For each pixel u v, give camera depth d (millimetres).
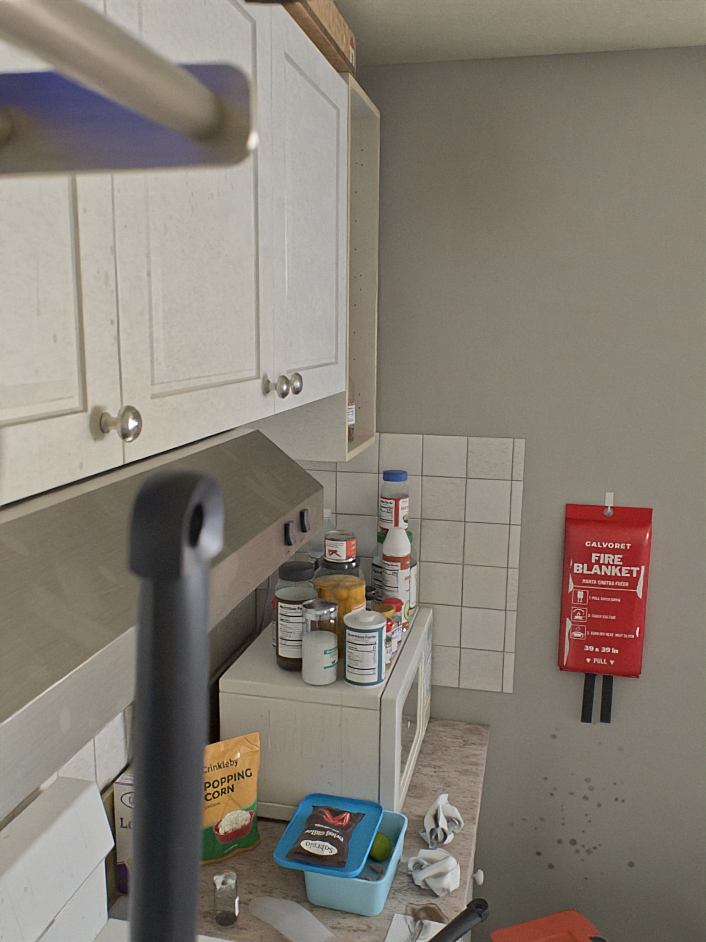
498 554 1990
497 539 1984
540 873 2121
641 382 1854
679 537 1895
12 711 445
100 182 719
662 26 1604
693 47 1714
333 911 1409
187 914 221
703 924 2046
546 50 1752
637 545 1876
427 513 2012
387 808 1586
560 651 1980
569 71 1775
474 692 2074
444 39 1690
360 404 1962
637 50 1739
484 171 1850
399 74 1855
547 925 1819
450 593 2035
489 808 2121
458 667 2065
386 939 1346
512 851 2128
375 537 2053
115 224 750
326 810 1520
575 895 2110
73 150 208
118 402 769
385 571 1855
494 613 2018
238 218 1043
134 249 784
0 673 461
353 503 2050
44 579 550
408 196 1897
